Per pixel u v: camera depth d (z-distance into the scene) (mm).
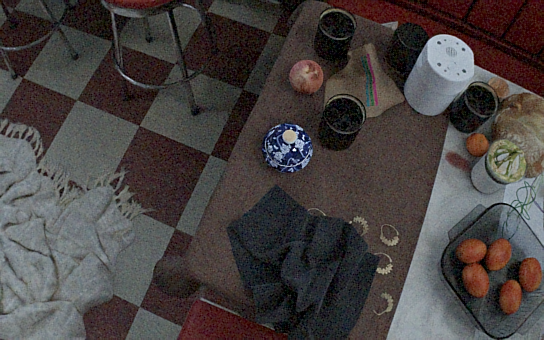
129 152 1733
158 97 1826
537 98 954
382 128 986
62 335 1440
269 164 905
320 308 838
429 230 912
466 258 844
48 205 1626
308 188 925
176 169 1723
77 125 1758
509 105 971
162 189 1691
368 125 986
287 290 832
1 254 1509
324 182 932
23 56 1859
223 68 1894
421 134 988
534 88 1424
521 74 1440
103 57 1879
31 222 1553
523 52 1464
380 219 912
